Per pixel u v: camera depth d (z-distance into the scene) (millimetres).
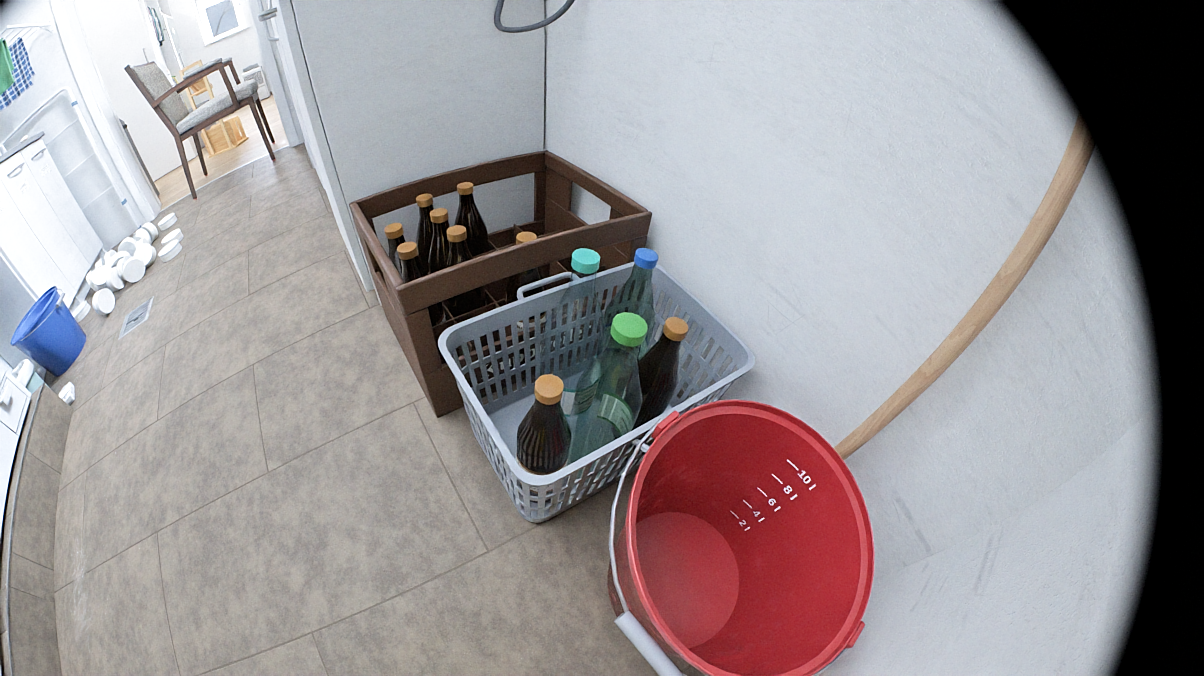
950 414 234
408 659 480
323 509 598
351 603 521
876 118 175
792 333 416
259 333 823
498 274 487
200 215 1312
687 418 374
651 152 473
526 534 570
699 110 357
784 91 245
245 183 1432
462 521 583
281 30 375
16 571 377
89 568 520
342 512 595
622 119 479
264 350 791
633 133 479
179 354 818
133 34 935
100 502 602
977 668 101
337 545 567
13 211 537
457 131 587
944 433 247
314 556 557
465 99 539
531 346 644
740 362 481
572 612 508
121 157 1072
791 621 340
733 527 516
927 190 170
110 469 646
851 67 161
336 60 388
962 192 135
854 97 181
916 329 248
